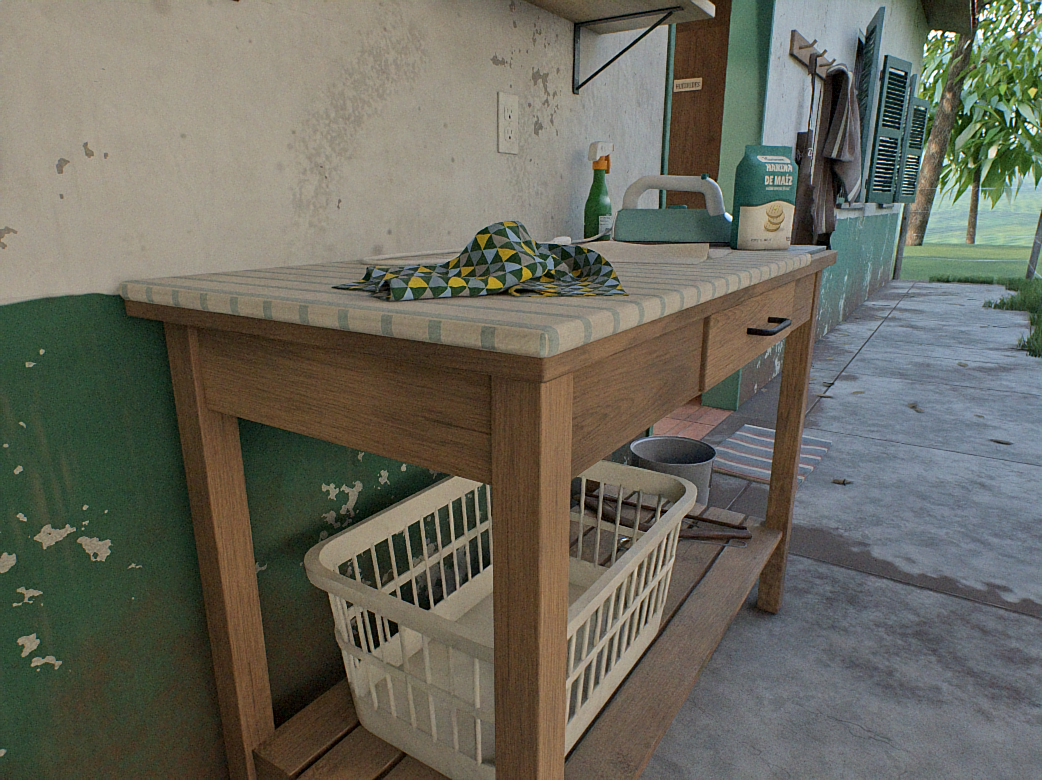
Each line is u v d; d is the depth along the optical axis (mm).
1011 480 2385
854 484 2353
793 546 1927
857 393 3467
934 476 2421
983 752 1202
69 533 783
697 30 3633
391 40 1078
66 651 800
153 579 878
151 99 786
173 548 895
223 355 751
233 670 886
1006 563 1834
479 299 606
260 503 1001
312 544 1099
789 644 1497
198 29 820
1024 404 3291
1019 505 2187
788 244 1302
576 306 564
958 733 1245
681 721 1275
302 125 963
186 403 798
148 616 880
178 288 699
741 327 949
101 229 762
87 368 772
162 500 872
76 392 766
